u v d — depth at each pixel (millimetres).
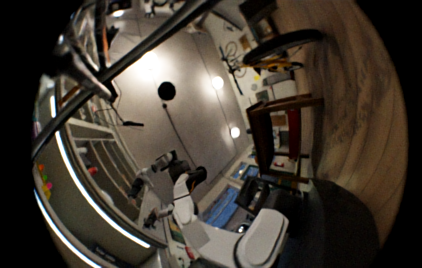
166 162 638
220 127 3499
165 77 1927
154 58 1324
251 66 529
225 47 2913
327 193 106
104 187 404
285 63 498
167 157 669
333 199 78
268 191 1475
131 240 213
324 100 301
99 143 481
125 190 705
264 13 404
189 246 1278
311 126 759
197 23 672
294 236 176
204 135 2995
